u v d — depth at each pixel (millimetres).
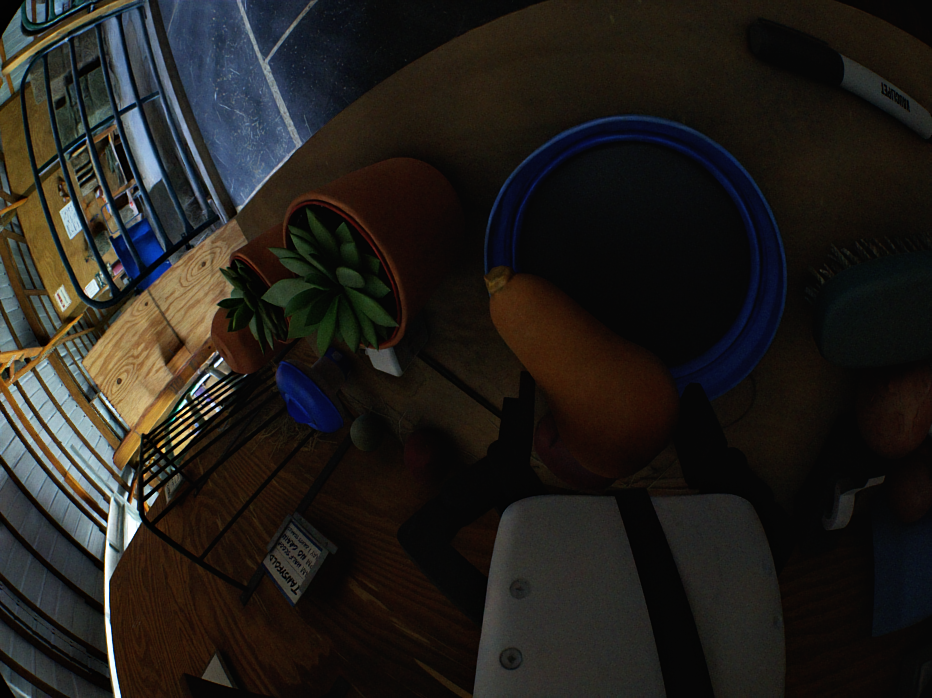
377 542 431
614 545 73
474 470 114
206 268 1733
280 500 562
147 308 1364
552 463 240
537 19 104
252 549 479
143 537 602
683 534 70
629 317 190
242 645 316
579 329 122
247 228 353
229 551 488
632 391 120
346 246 130
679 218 135
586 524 80
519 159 164
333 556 389
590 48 104
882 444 63
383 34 761
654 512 78
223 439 853
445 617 318
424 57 140
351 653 300
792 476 187
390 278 138
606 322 203
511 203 168
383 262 133
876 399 71
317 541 403
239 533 521
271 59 937
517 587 69
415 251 146
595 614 58
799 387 145
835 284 75
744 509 71
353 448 609
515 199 167
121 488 2656
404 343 274
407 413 465
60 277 1844
